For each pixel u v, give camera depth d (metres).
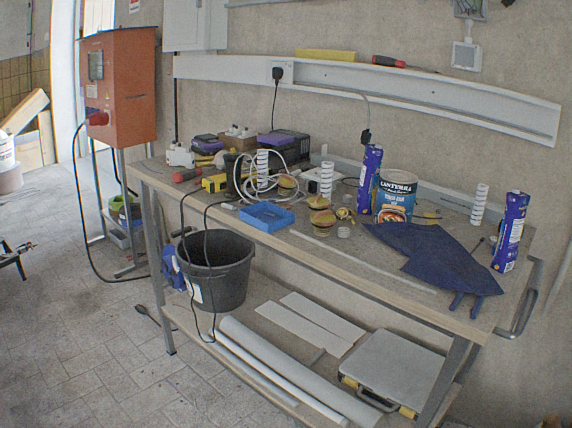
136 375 1.417
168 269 1.850
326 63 1.135
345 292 1.459
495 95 0.871
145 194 1.242
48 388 1.239
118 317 1.743
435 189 1.007
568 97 0.730
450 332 0.604
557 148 0.795
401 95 1.064
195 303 1.445
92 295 1.876
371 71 1.103
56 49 3.471
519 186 0.903
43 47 3.684
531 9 0.711
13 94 4.246
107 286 1.966
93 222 2.664
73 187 3.306
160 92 1.936
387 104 1.045
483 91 0.891
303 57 1.208
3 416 1.020
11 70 4.073
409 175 0.842
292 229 0.810
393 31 1.010
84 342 1.542
